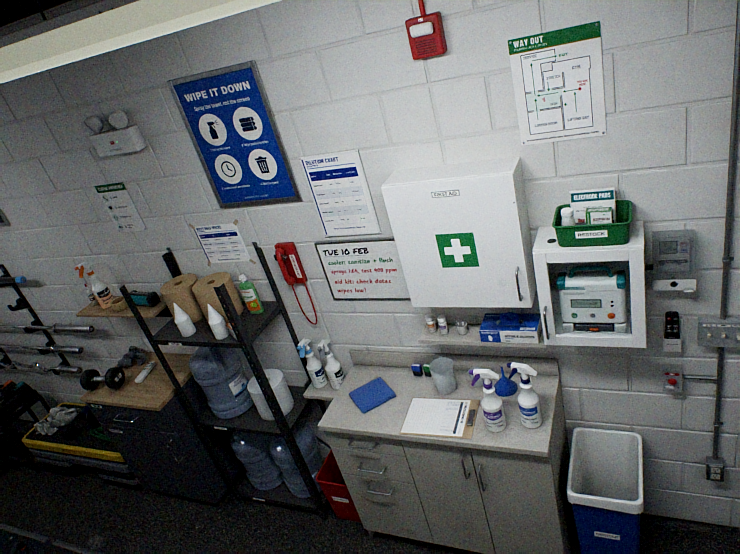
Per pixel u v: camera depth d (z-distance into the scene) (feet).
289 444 9.481
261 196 8.228
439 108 6.541
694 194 6.016
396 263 7.968
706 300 6.615
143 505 11.955
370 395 8.585
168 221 9.309
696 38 5.260
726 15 5.077
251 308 9.104
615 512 7.293
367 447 8.151
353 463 8.710
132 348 11.470
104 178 9.337
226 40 7.087
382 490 8.821
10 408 13.623
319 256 8.439
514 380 8.122
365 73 6.641
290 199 8.043
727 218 5.959
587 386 7.960
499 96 6.212
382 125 6.928
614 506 7.180
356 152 7.225
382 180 7.360
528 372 6.881
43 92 8.759
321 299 8.985
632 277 6.096
